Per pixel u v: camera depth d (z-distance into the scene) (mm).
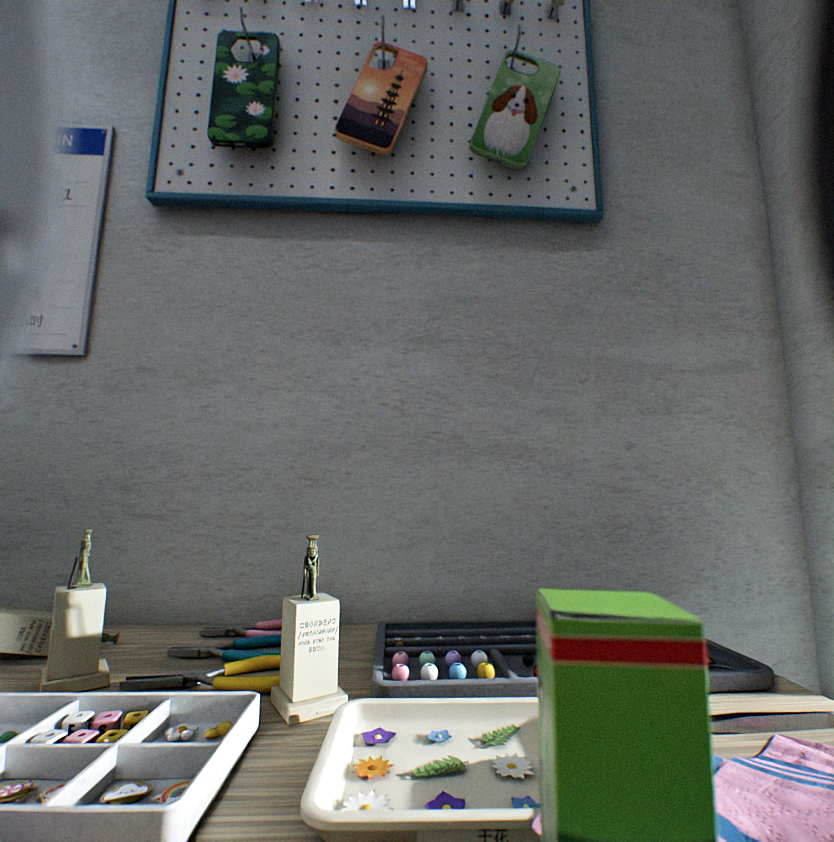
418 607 525
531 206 589
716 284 609
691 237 618
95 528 517
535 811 178
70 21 613
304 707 285
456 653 364
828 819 163
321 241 585
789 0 589
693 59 663
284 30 608
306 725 279
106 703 269
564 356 581
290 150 581
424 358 570
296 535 529
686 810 106
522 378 573
